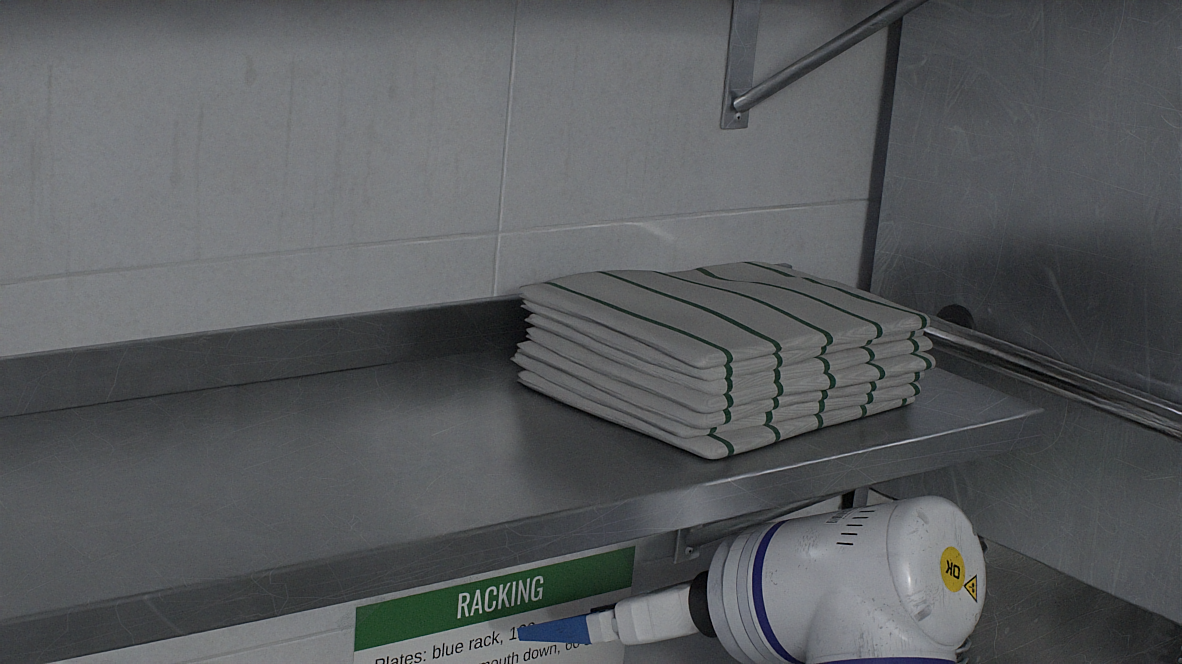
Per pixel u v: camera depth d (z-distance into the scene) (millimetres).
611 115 1495
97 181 1236
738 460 1278
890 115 1696
